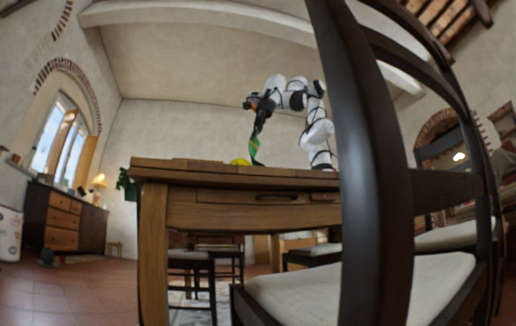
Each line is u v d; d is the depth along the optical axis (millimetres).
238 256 1504
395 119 88
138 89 3984
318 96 1112
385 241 66
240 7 2308
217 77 3989
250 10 2331
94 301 726
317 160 932
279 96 772
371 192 76
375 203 73
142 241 403
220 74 3913
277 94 759
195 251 1004
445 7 1623
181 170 475
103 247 2601
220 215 510
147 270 377
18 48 659
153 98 4376
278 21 2373
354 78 90
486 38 1402
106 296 884
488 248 138
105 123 3470
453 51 2416
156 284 370
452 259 174
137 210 876
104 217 2790
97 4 1669
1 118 697
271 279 330
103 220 2739
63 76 1804
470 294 93
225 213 516
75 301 603
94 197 2811
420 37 196
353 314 67
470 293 94
